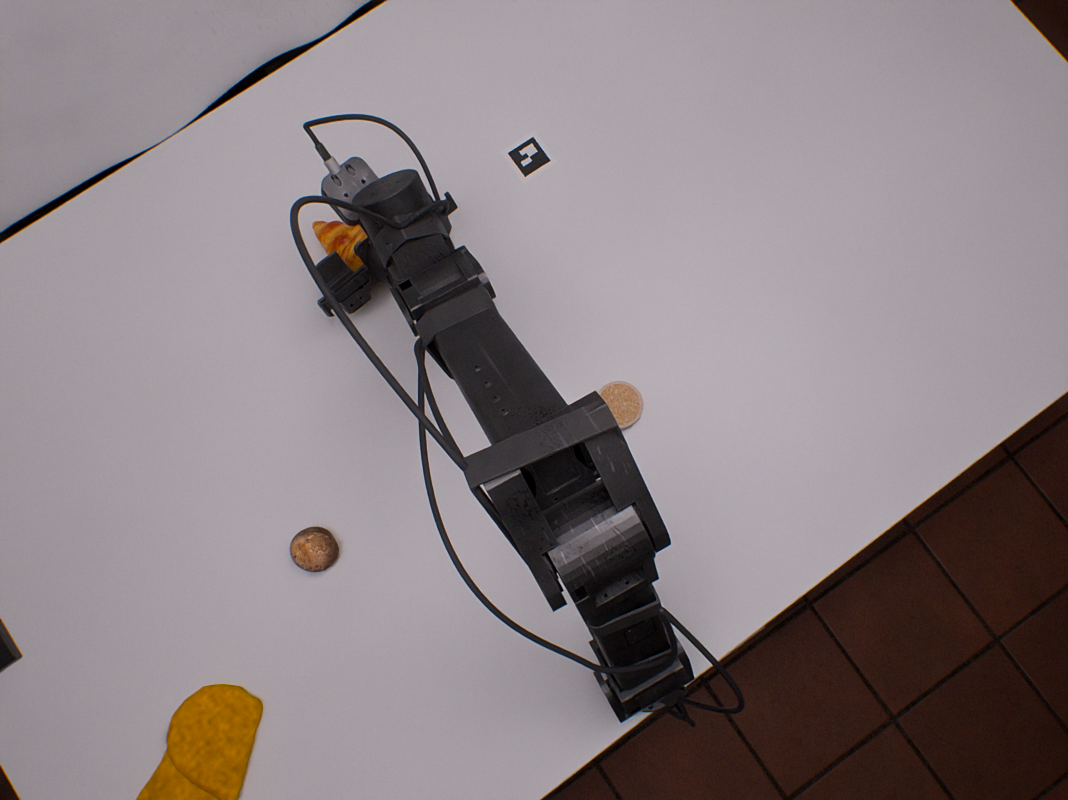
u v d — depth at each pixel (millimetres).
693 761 1471
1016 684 1495
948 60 929
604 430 446
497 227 893
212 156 907
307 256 450
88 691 805
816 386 861
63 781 791
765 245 889
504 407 491
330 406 857
